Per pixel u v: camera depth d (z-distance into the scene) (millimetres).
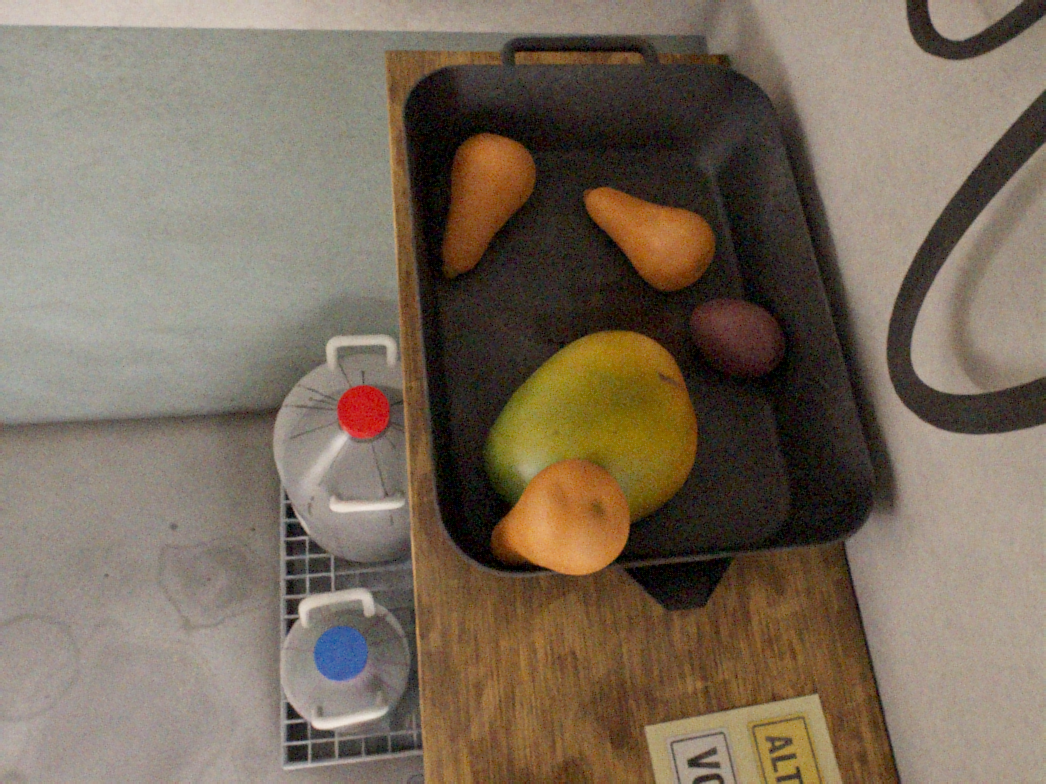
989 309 510
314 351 1528
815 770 615
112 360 1481
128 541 1637
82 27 826
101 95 910
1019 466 491
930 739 586
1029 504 485
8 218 1088
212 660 1579
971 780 546
